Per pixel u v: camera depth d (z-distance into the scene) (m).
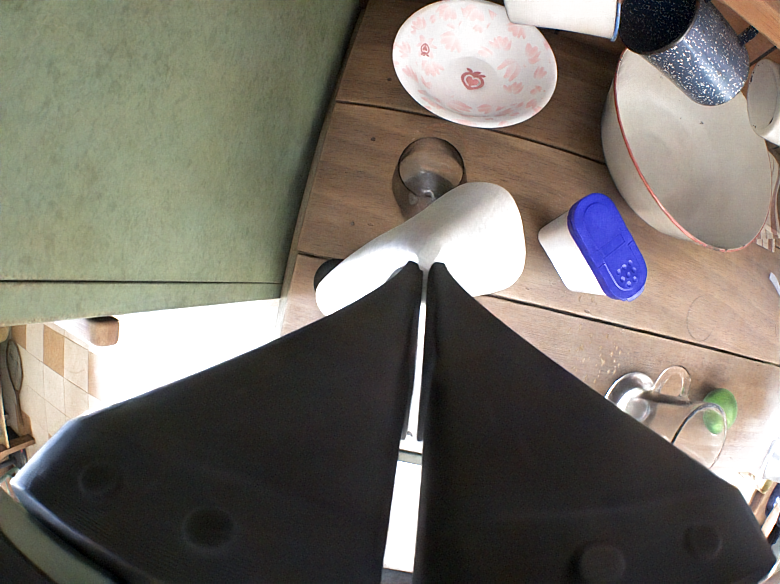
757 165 0.272
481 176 0.404
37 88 0.085
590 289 0.325
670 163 0.381
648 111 0.371
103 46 0.111
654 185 0.384
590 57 0.389
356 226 0.415
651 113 0.371
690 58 0.164
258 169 0.318
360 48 0.413
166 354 1.366
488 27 0.360
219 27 0.190
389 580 1.219
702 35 0.144
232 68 0.225
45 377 1.447
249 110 0.270
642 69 0.322
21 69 0.072
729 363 0.375
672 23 0.201
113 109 0.135
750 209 0.282
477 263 0.148
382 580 1.212
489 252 0.163
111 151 0.145
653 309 0.388
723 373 0.376
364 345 0.056
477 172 0.404
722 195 0.333
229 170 0.270
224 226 0.286
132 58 0.133
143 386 1.380
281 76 0.302
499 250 0.178
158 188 0.192
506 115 0.348
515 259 0.209
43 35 0.074
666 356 0.386
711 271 0.379
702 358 0.380
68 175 0.121
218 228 0.277
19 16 0.057
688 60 0.166
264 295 0.405
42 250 0.115
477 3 0.338
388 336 0.060
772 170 0.331
